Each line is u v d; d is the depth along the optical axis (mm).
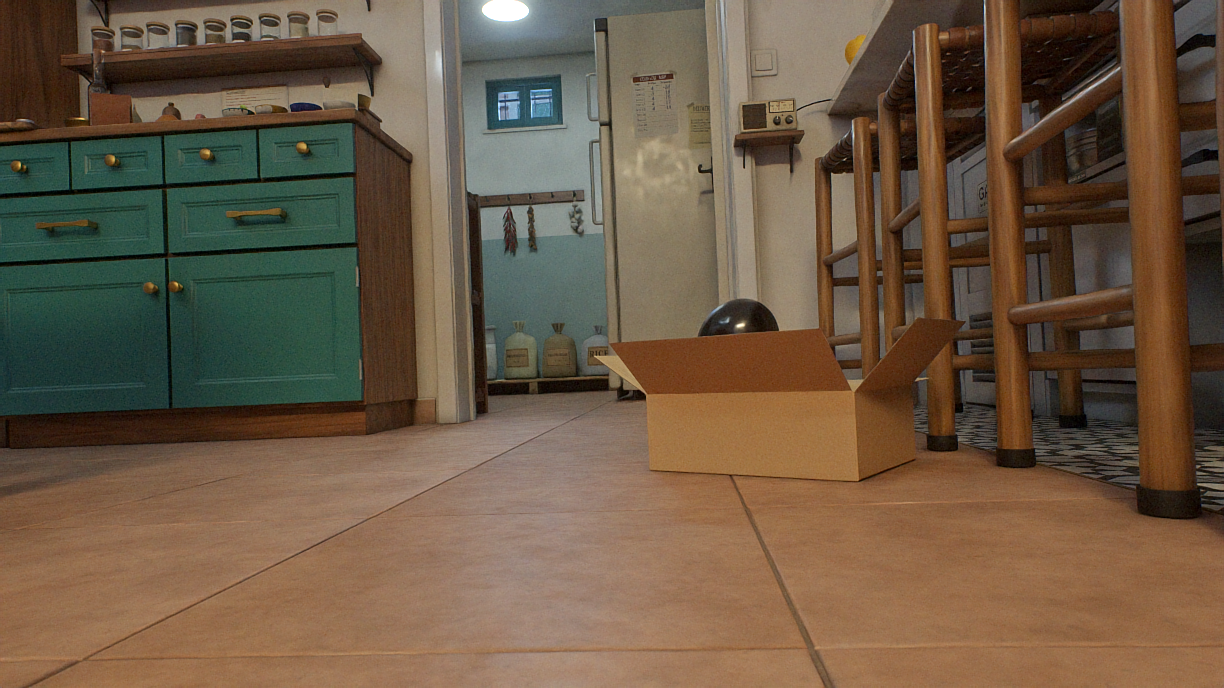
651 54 3697
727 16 2434
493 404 3971
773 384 997
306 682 390
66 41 2586
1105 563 544
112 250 2145
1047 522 681
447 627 465
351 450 1679
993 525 677
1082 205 1391
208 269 2119
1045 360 1011
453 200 2541
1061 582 504
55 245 2159
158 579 616
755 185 2427
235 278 2115
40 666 432
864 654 394
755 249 2422
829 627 436
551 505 874
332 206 2099
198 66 2503
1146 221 694
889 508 772
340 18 2559
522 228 6002
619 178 3696
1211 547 577
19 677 417
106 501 1067
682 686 364
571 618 471
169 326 2138
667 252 3667
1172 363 681
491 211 6027
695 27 3682
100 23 2632
